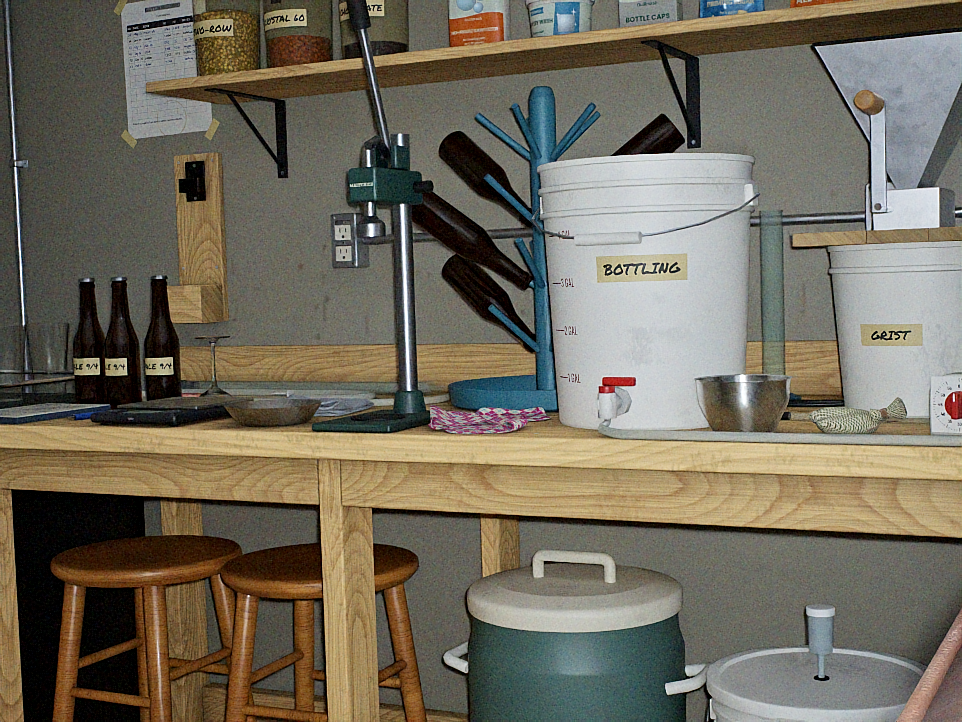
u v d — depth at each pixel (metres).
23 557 2.534
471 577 2.633
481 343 2.578
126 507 2.785
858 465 1.644
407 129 2.624
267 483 2.058
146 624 2.333
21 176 3.057
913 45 1.857
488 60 2.316
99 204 2.966
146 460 2.156
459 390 2.235
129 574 2.300
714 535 2.415
